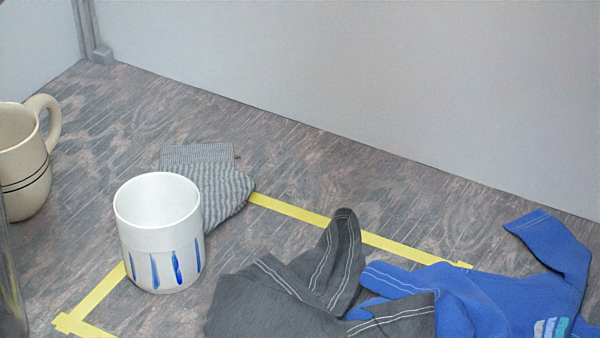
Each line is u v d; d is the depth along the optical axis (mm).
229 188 1053
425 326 870
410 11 1010
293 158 1127
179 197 981
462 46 1001
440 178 1095
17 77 1199
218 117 1189
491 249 1008
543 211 1046
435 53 1023
